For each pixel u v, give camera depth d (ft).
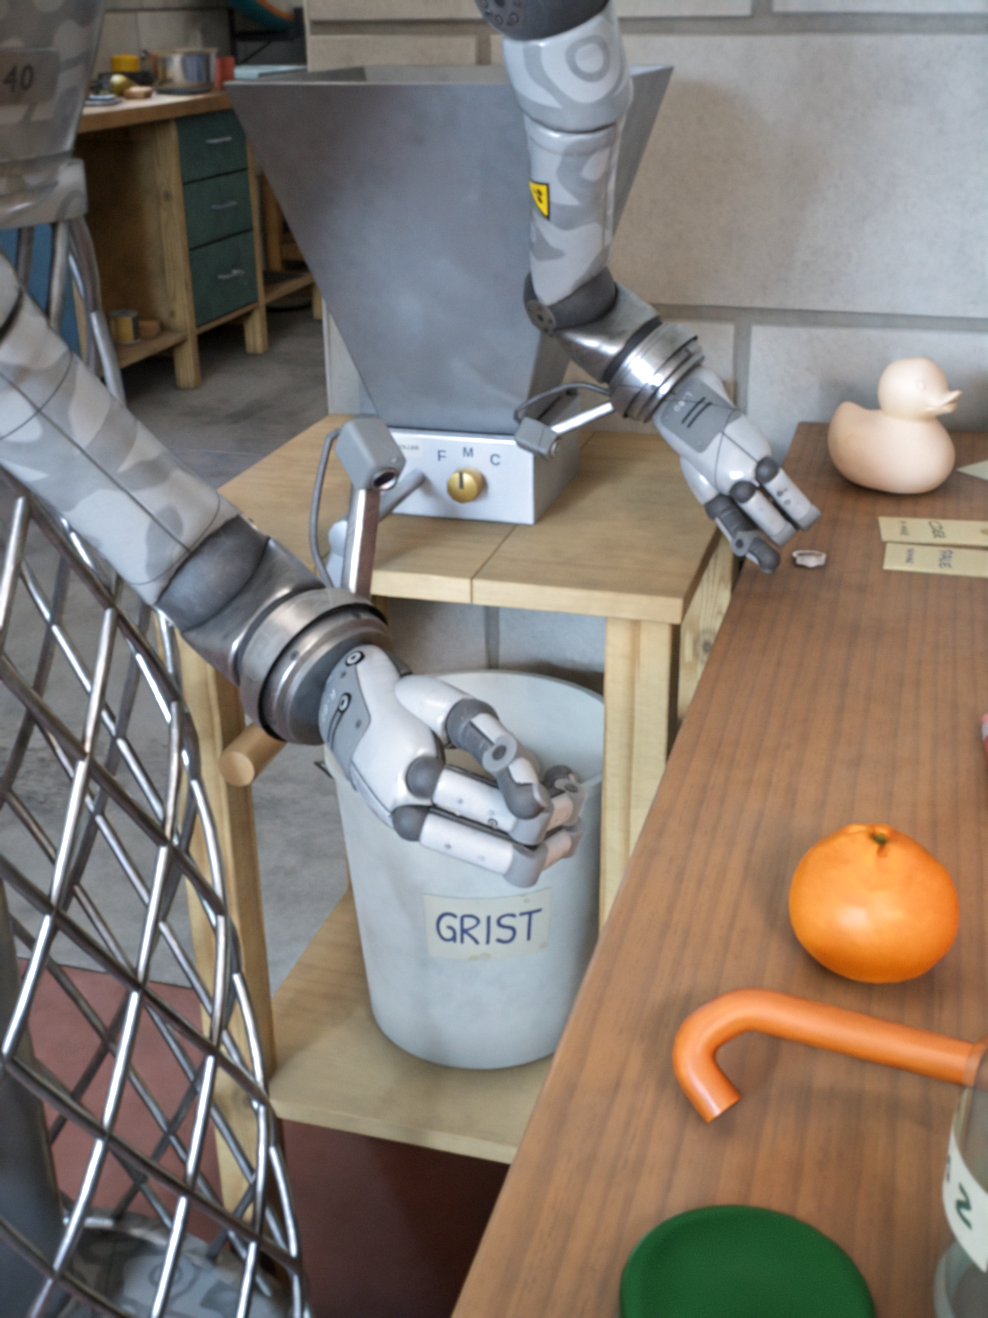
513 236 3.125
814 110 3.796
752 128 3.856
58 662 9.214
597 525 3.465
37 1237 3.615
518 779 1.574
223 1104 4.046
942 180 3.778
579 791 1.703
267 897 6.774
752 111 3.840
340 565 3.141
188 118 14.906
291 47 21.542
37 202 2.412
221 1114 3.659
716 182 3.936
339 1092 4.013
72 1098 3.936
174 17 18.243
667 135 3.923
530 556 3.279
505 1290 1.336
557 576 3.164
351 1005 4.360
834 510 3.341
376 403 3.503
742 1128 1.524
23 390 1.692
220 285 15.963
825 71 3.752
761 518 2.819
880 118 3.760
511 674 4.367
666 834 2.061
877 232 3.872
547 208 2.676
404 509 3.546
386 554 3.302
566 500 3.640
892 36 3.677
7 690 8.848
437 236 3.172
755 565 3.025
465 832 1.661
